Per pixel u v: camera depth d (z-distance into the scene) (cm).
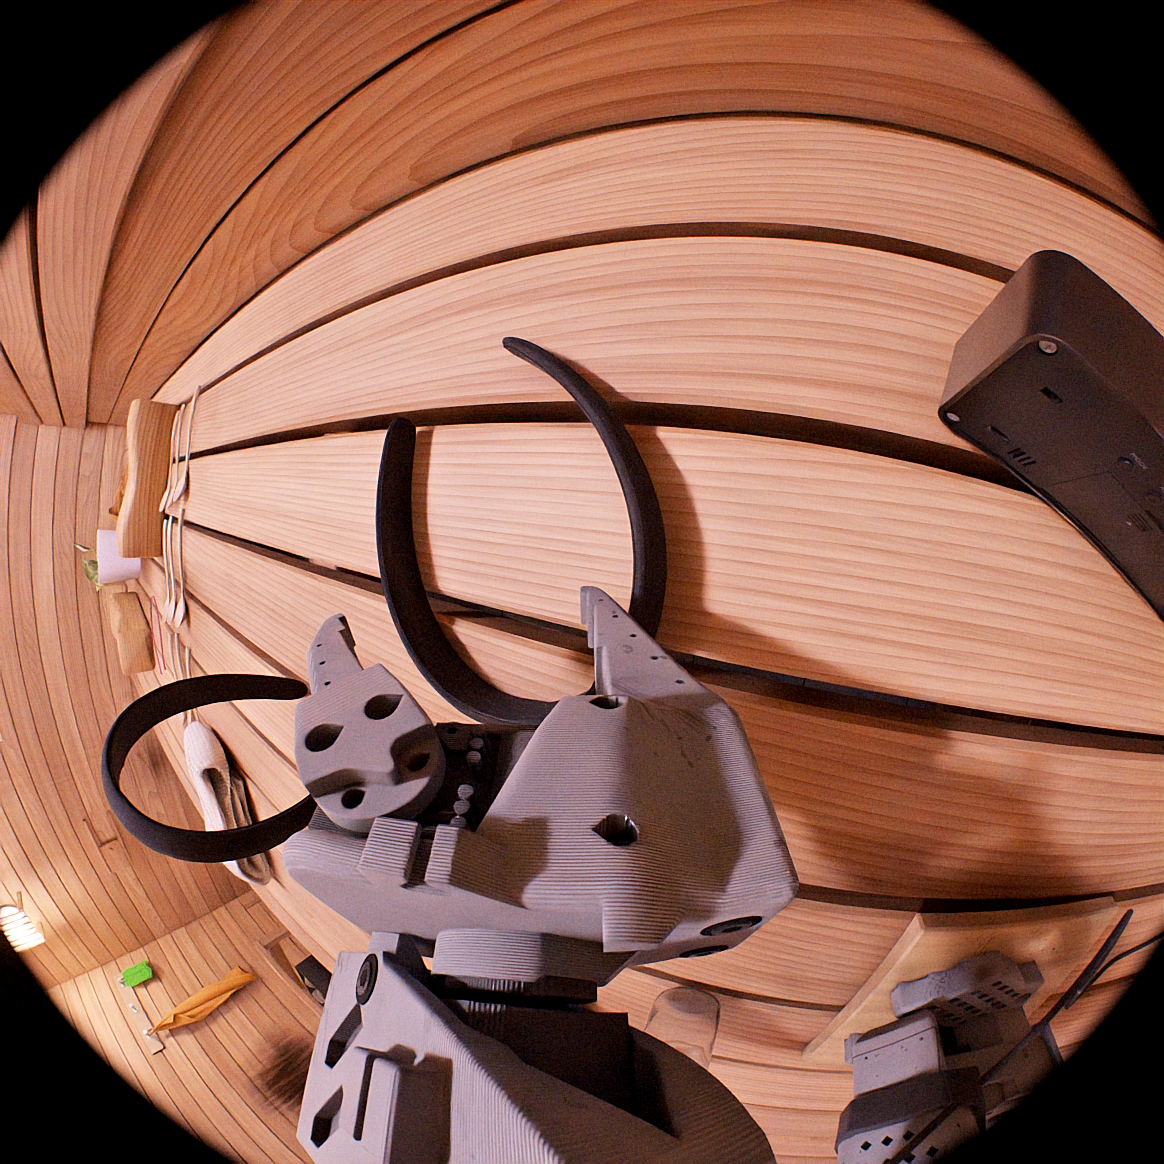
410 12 5.3
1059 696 8.6
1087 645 8.0
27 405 32.9
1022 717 42.9
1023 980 5.7
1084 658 8.1
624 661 8.3
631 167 13.6
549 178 15.3
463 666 18.2
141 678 73.6
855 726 12.3
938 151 7.4
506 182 16.3
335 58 6.8
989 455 9.4
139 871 86.6
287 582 25.3
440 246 18.2
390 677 5.9
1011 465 8.9
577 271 15.2
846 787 12.4
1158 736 13.7
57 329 16.7
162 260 18.6
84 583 78.7
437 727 5.9
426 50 7.9
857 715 12.5
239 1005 77.7
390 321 19.9
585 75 10.4
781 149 10.7
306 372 23.7
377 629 21.1
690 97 11.1
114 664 92.2
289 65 6.1
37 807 47.4
